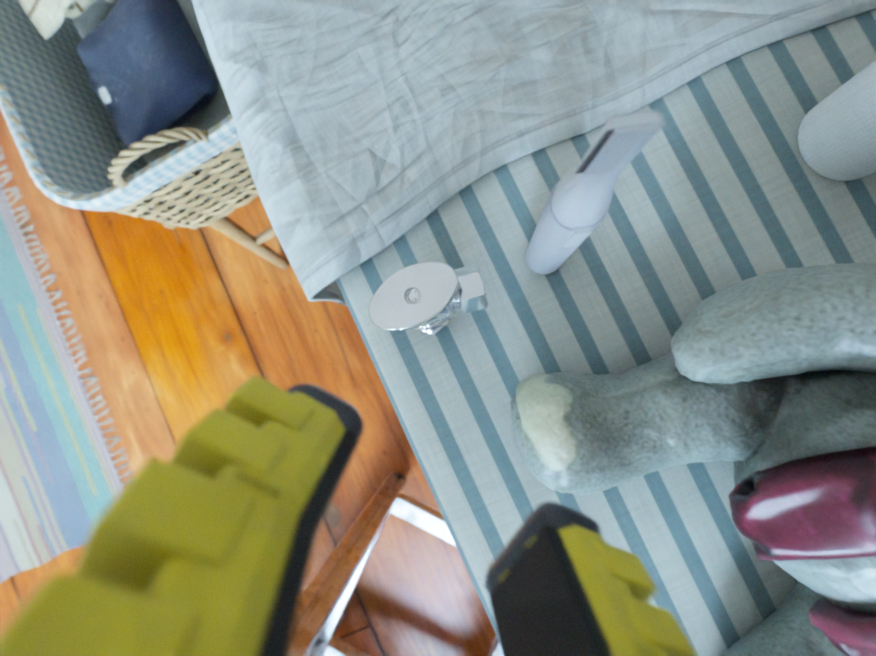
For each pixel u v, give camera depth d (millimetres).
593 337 244
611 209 246
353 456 1128
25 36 614
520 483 245
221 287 1185
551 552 75
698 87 243
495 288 251
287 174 260
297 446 62
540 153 251
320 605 554
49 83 612
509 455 246
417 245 257
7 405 1234
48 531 1206
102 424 1206
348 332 1143
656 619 68
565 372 226
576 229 153
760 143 239
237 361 1172
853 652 175
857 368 166
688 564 234
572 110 246
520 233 251
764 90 240
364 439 1127
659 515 237
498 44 253
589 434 197
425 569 1097
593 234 246
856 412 169
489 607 247
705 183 241
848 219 232
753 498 169
